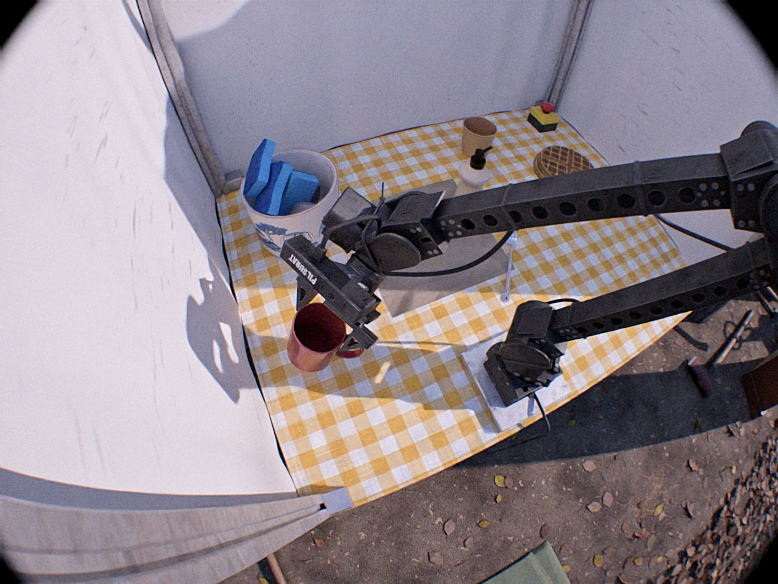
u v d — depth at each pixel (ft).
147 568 0.320
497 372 1.933
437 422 2.000
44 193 0.488
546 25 2.504
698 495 3.570
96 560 0.240
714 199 0.637
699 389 4.326
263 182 2.053
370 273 1.633
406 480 1.851
